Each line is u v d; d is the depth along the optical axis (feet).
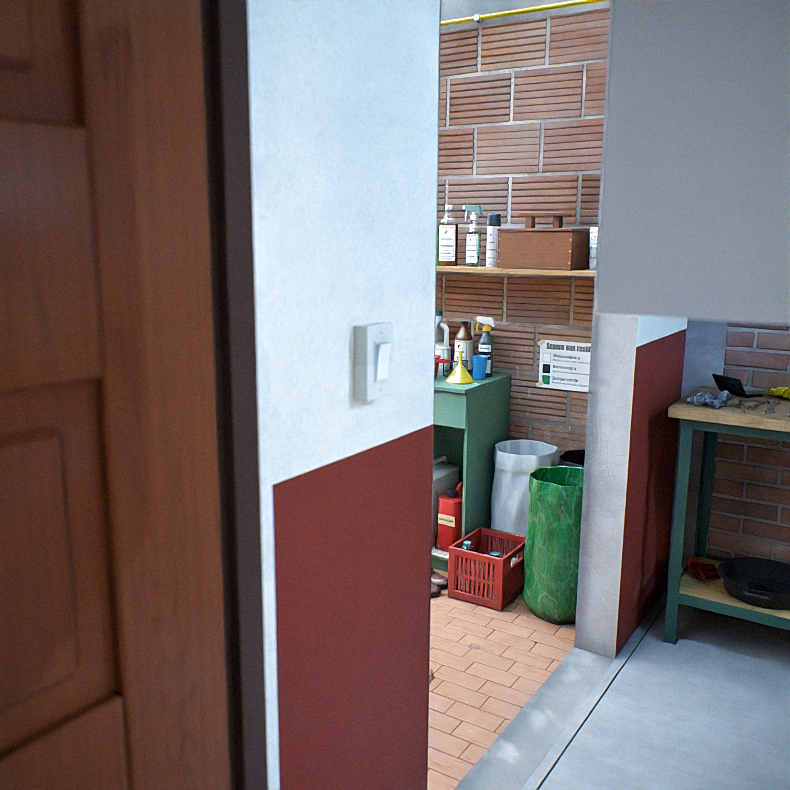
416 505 4.840
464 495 10.913
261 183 2.691
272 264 3.512
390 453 4.518
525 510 10.967
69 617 1.952
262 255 2.734
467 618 10.059
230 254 2.389
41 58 1.756
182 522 2.195
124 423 1.998
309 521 3.946
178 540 2.190
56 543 1.898
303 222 3.658
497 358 11.806
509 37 10.931
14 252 1.715
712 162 1.937
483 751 7.459
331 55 3.693
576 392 11.233
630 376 8.507
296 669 3.997
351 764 4.543
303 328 3.743
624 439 8.653
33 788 1.908
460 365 11.004
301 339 3.739
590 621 9.218
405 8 4.154
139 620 2.111
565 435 11.414
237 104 2.345
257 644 2.700
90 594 2.025
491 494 11.392
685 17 1.919
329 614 4.186
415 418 4.715
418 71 4.329
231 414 2.479
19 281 1.731
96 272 1.893
